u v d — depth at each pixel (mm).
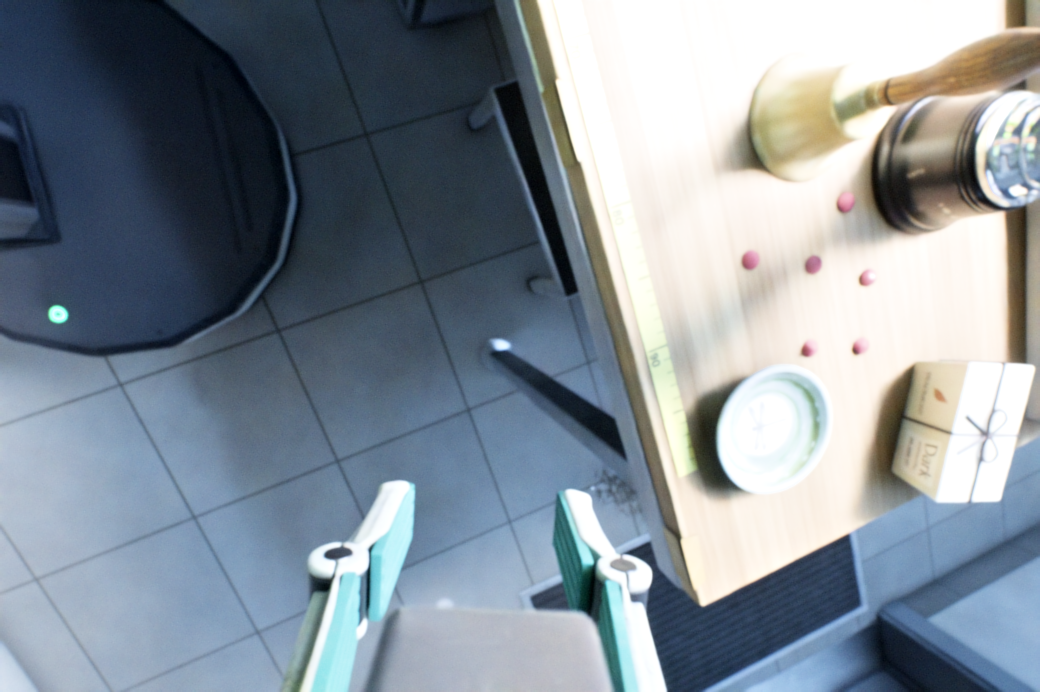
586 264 414
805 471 436
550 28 342
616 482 1461
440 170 1192
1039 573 1768
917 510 1775
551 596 1471
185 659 1257
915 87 310
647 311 397
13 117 773
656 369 408
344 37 1095
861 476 483
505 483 1377
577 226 405
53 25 775
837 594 1750
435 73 1151
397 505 213
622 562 183
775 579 1667
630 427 456
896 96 322
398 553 206
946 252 458
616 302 393
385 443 1278
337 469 1261
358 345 1219
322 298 1181
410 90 1145
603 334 435
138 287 865
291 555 1273
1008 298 487
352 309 1201
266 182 882
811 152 380
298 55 1081
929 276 459
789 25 383
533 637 83
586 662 78
